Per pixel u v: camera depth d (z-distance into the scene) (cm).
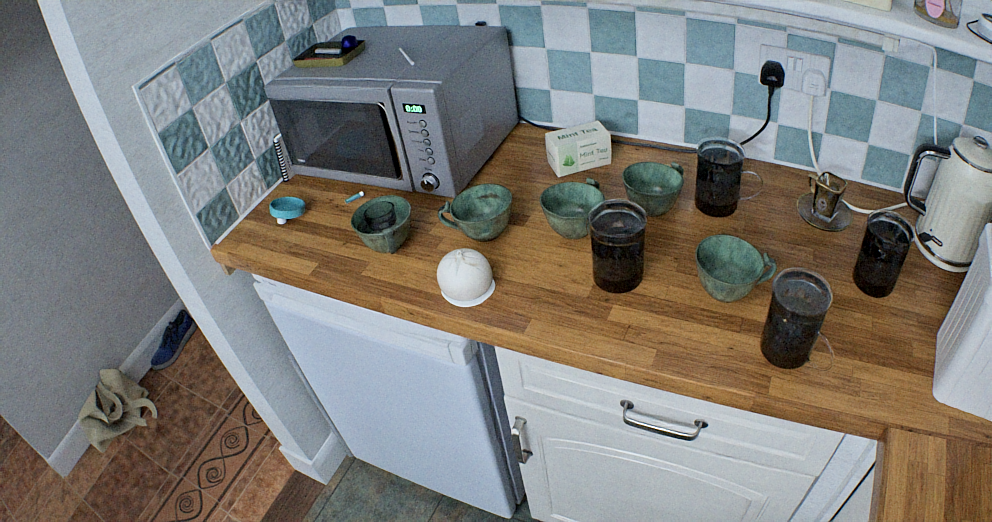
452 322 97.0
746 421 85.6
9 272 154.9
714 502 105.4
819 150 109.4
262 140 128.2
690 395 83.4
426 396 125.3
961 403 66.7
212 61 108.6
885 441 67.6
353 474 179.0
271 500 174.1
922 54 83.8
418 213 118.4
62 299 179.0
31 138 153.3
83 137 174.5
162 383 216.5
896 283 87.3
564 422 107.4
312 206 126.1
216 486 179.2
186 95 104.9
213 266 123.4
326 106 115.2
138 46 91.3
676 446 97.6
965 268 84.7
